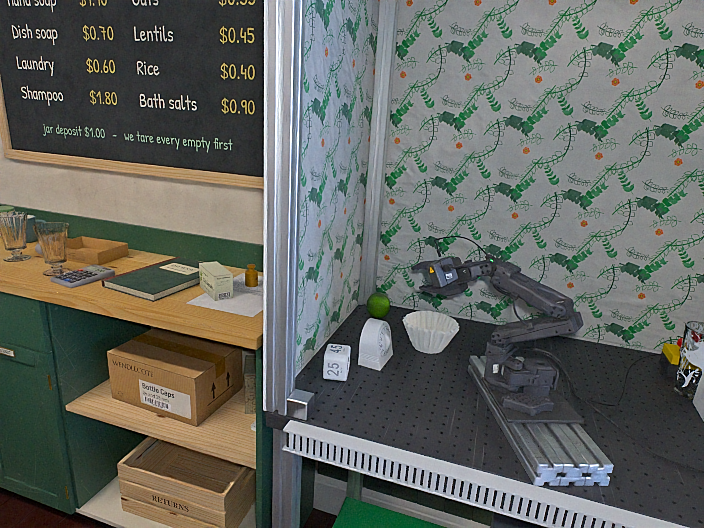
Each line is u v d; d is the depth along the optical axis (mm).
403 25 1148
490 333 1223
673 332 1148
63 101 1642
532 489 707
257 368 1173
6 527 1625
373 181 1249
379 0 1111
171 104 1508
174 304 1271
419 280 1317
